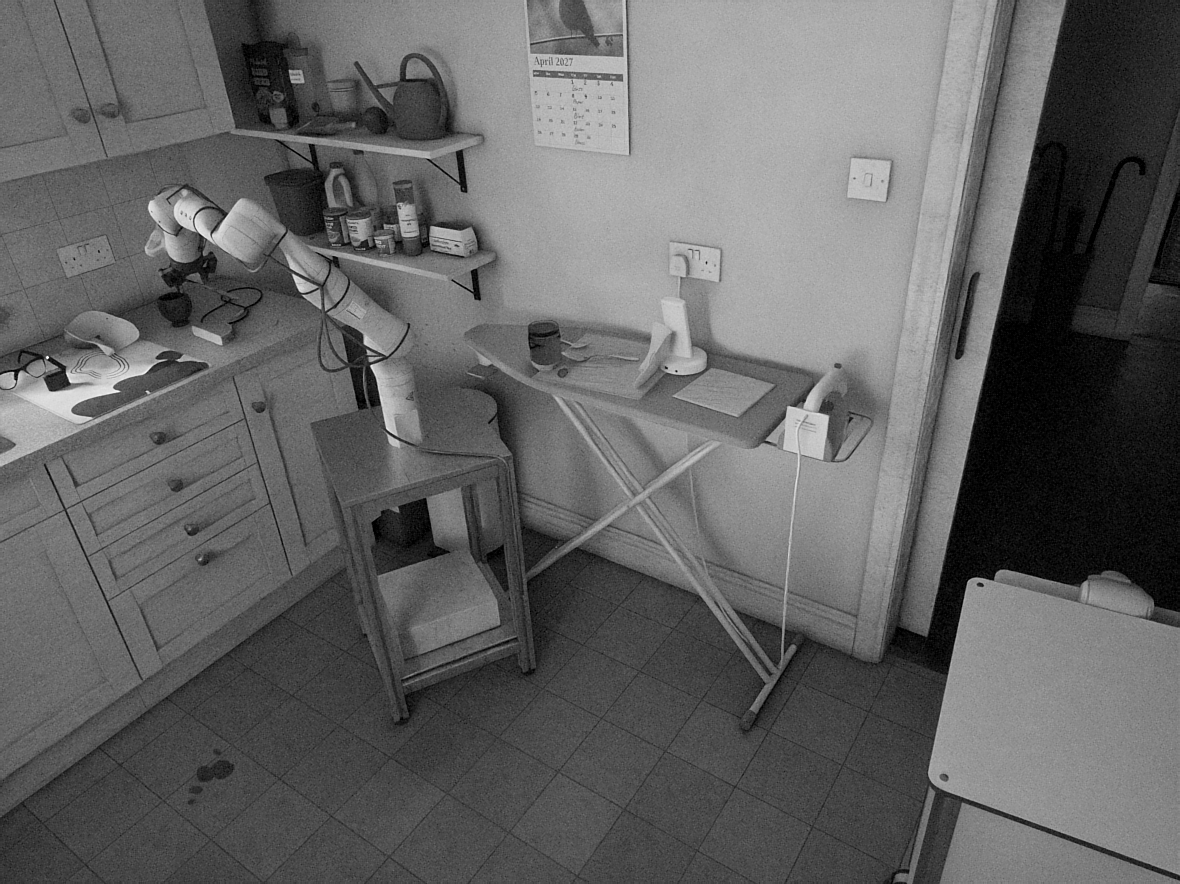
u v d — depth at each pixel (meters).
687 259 2.168
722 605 2.367
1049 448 3.341
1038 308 4.097
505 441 2.929
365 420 2.242
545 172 2.312
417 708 2.358
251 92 2.731
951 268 1.819
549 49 2.124
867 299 1.957
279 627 2.664
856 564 2.317
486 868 1.945
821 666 2.422
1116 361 3.947
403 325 1.966
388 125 2.565
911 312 1.891
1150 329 4.223
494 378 2.813
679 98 1.995
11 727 2.031
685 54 1.939
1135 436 3.387
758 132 1.924
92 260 2.450
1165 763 1.102
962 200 1.745
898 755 2.155
